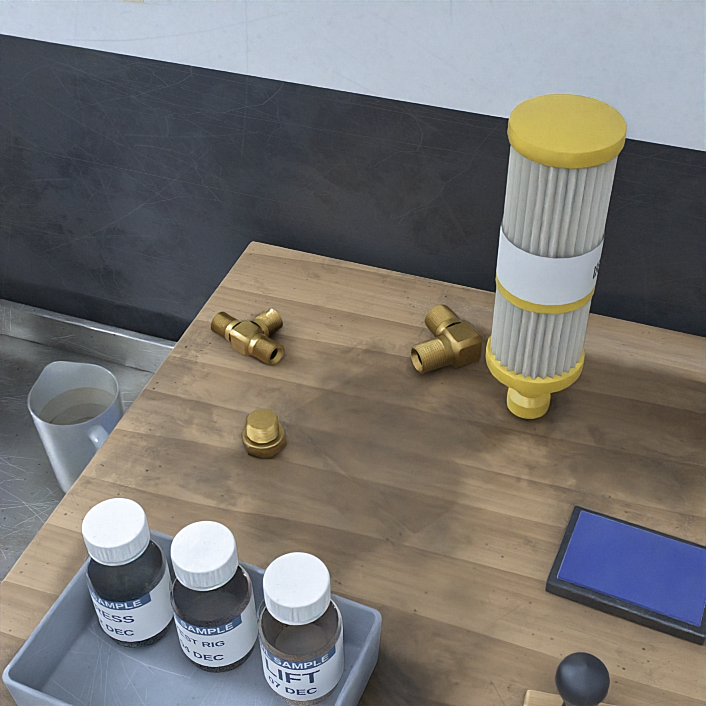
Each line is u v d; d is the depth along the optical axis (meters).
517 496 0.788
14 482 1.095
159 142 1.023
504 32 0.823
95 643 0.695
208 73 0.949
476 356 0.889
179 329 1.197
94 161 1.071
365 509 0.781
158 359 1.195
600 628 0.703
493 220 0.944
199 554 0.616
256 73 0.931
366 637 0.676
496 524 0.769
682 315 0.939
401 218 0.979
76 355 1.240
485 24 0.824
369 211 0.987
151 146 1.030
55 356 1.239
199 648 0.652
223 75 0.945
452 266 0.996
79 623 0.694
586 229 0.697
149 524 0.774
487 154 0.901
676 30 0.774
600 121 0.676
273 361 0.896
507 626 0.705
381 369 0.894
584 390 0.872
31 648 0.647
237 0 0.889
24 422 1.159
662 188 0.863
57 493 1.083
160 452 0.827
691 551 0.731
